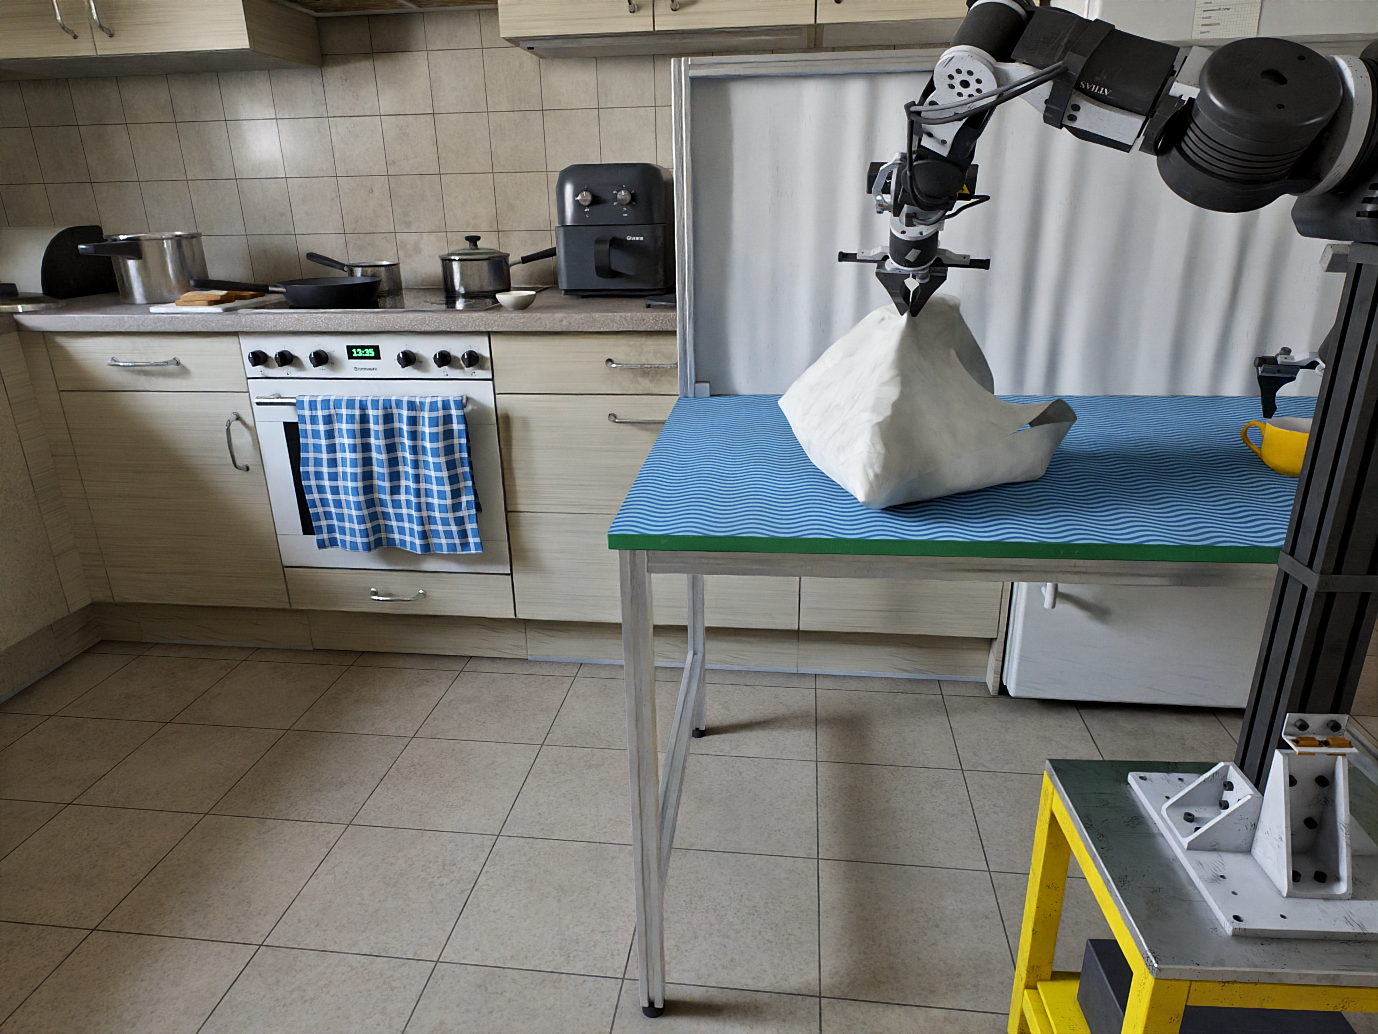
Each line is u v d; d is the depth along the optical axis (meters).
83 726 2.076
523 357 1.989
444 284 2.286
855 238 1.629
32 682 2.268
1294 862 0.898
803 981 1.365
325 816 1.754
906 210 0.967
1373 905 0.851
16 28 2.124
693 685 1.776
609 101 2.319
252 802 1.799
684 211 1.621
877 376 1.113
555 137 2.366
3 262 2.374
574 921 1.487
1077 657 1.984
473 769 1.890
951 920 1.474
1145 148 0.740
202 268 2.321
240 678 2.273
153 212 2.577
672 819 1.394
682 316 1.680
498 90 2.344
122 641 2.480
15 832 1.726
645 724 1.134
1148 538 0.990
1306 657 0.843
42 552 2.212
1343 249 1.033
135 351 2.104
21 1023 1.320
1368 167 0.689
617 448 2.035
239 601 2.312
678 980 1.371
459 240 2.493
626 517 1.087
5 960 1.432
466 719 2.073
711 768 1.878
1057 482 1.186
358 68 2.369
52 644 2.328
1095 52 0.721
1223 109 0.671
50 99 2.502
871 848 1.639
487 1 2.194
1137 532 1.008
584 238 2.096
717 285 1.687
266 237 2.560
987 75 0.750
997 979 1.362
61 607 2.274
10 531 2.121
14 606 2.138
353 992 1.361
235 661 2.358
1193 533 1.002
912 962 1.395
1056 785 1.060
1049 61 0.725
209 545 2.264
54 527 2.246
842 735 1.984
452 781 1.852
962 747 1.932
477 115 2.372
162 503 2.239
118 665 2.350
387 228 2.507
